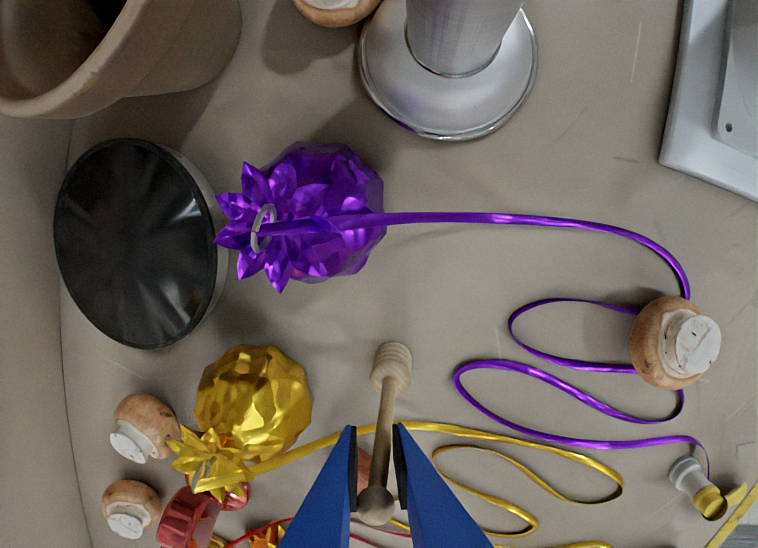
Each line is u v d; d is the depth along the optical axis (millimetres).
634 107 162
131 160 169
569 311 191
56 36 123
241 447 163
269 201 121
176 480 249
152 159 168
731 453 203
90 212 178
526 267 187
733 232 170
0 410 178
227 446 146
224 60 165
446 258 190
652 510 219
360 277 197
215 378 177
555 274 187
